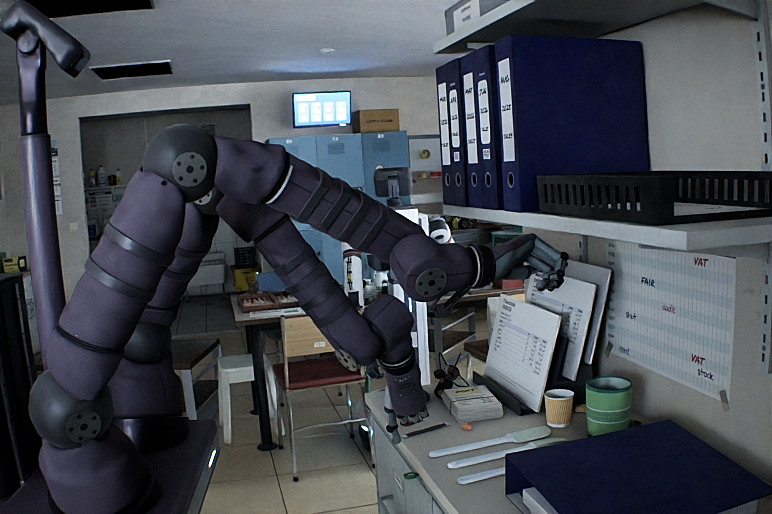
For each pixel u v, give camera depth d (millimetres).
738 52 999
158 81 5632
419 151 6741
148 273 805
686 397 1229
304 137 6022
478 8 1344
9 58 3844
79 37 3614
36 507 896
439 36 4625
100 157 8234
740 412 1078
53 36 919
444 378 1571
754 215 883
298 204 900
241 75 5789
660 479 933
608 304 1485
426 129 6771
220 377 3930
